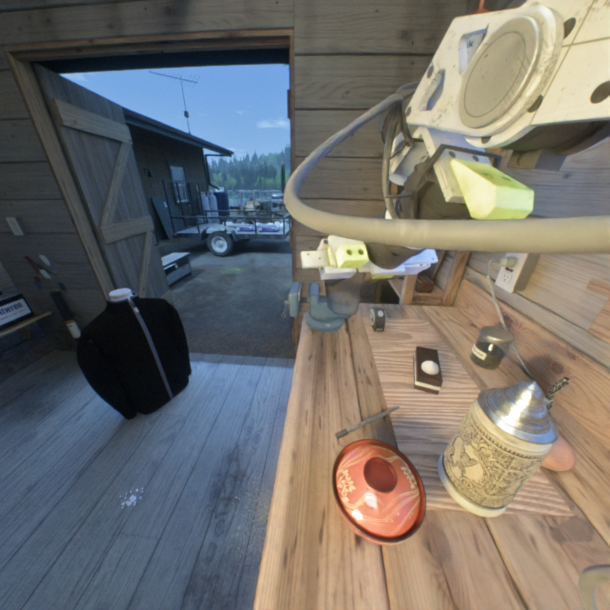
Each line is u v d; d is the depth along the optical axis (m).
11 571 0.817
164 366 1.463
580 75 0.085
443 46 0.136
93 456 1.208
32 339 1.835
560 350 0.487
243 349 2.080
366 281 1.515
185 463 1.196
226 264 4.377
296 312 0.726
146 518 0.980
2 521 0.945
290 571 0.264
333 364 0.599
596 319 0.440
